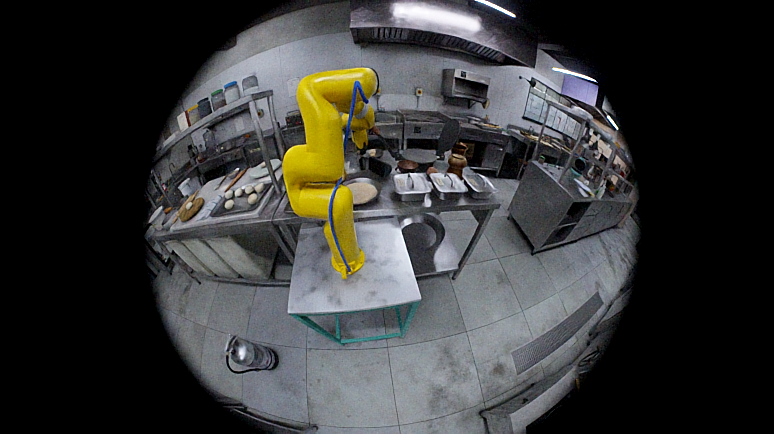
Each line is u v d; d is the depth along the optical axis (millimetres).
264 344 944
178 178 1486
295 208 419
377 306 518
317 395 749
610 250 1531
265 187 866
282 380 775
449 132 978
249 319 1061
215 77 1200
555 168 1424
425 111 2511
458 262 1338
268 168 746
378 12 889
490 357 940
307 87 261
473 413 645
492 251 1656
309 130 304
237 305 1123
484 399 710
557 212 1182
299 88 262
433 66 1961
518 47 1072
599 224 1514
